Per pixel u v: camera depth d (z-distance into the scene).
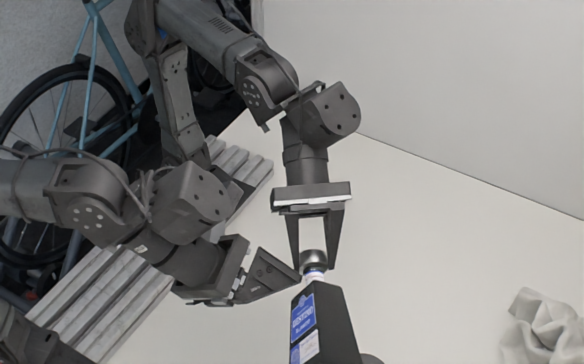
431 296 1.212
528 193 1.371
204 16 0.953
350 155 1.471
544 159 1.299
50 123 2.513
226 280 0.764
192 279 0.778
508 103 1.266
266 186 1.406
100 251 1.236
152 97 2.309
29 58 2.301
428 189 1.399
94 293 1.167
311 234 1.315
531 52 1.174
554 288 1.220
